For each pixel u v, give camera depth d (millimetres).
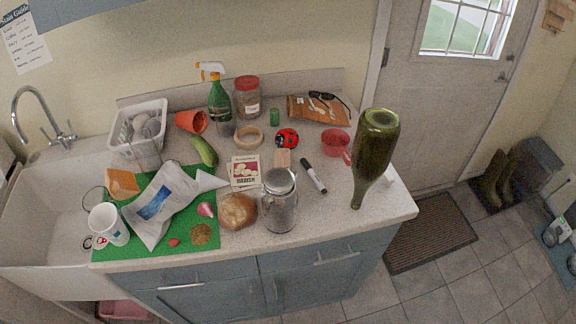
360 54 1031
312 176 771
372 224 686
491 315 1237
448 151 1648
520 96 1424
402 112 1308
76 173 955
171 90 941
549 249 1479
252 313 1129
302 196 742
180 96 969
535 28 1020
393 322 1288
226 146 874
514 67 1228
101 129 988
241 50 921
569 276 1289
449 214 1760
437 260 1530
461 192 1900
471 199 1851
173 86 954
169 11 755
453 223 1705
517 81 1316
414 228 1692
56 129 850
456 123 1464
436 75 1181
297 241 655
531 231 1612
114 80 864
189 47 864
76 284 698
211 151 791
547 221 1655
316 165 820
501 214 1741
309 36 937
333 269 941
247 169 796
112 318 1243
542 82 1371
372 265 997
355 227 677
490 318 1225
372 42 988
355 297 1401
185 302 906
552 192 1719
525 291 1299
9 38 586
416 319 1287
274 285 814
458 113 1404
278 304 1096
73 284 695
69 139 900
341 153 784
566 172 1553
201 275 738
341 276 1023
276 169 584
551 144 1687
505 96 1368
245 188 753
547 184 1772
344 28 937
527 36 1069
